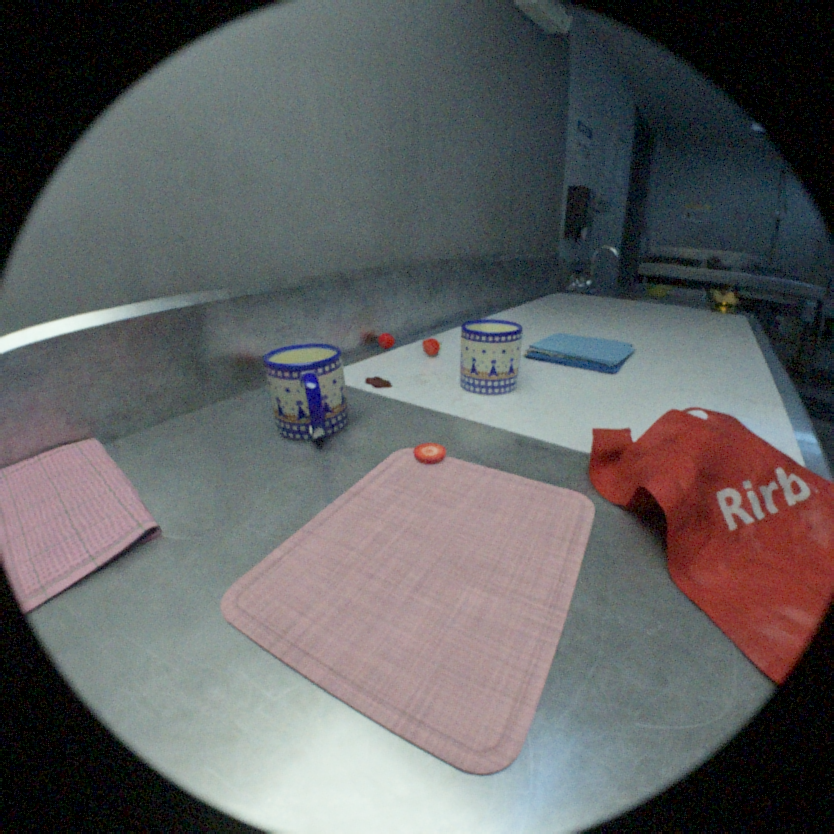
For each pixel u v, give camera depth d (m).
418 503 0.351
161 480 0.389
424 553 0.296
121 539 0.292
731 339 0.911
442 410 0.537
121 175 0.409
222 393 0.578
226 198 0.527
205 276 0.537
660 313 1.199
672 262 3.561
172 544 0.305
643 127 2.667
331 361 0.442
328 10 0.538
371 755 0.173
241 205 0.548
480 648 0.224
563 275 1.736
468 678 0.207
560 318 1.101
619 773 0.158
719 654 0.210
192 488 0.377
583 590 0.264
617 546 0.301
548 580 0.270
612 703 0.192
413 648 0.225
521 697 0.196
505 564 0.285
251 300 0.578
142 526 0.303
